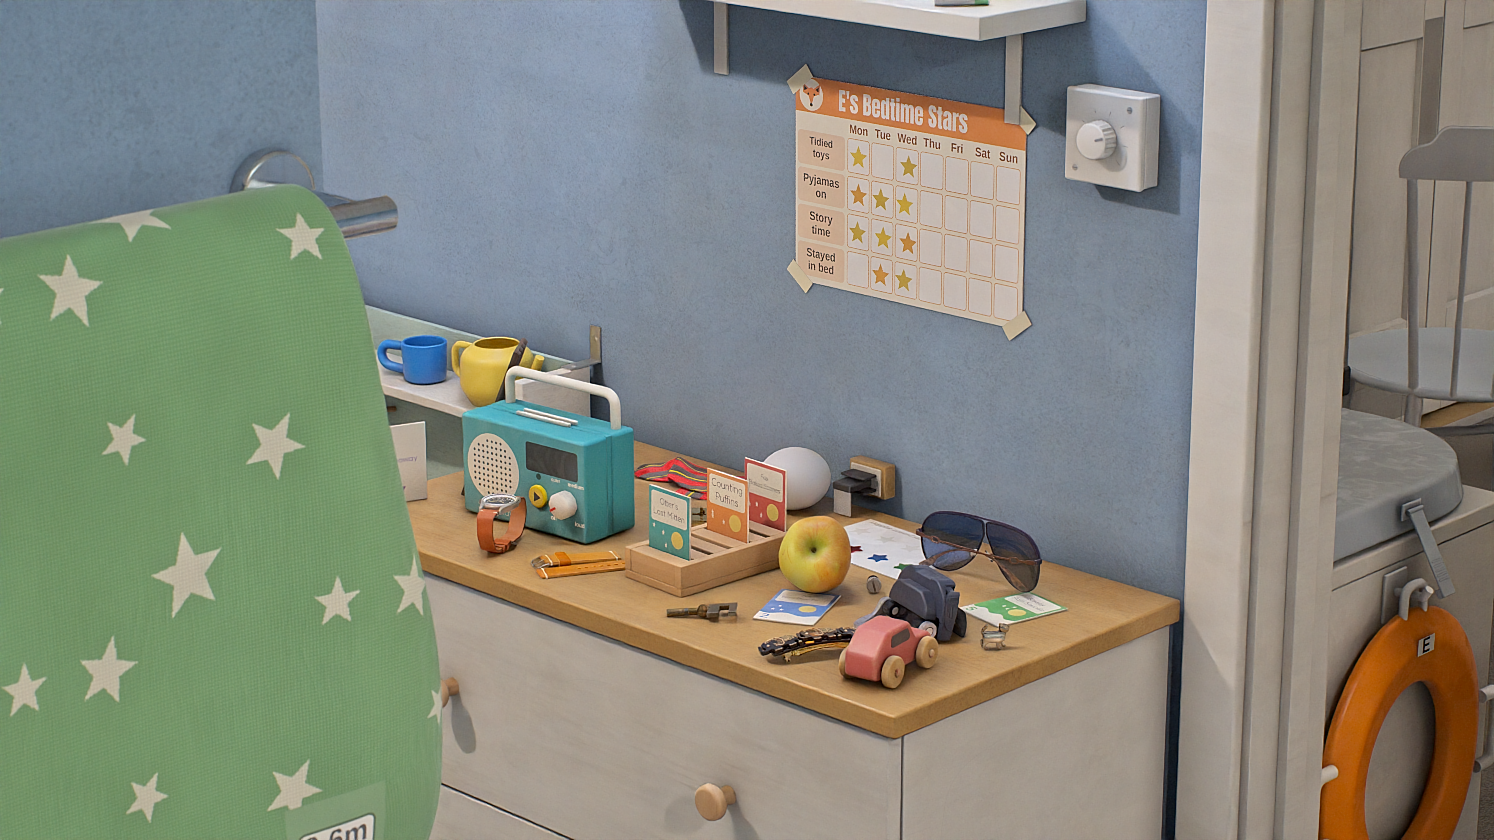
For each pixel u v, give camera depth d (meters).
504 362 3.324
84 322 1.334
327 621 1.443
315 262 1.422
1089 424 2.876
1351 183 2.755
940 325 2.983
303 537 1.427
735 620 2.771
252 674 1.426
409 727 1.492
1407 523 3.115
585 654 2.828
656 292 3.262
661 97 3.194
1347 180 2.749
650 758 2.793
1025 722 2.703
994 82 2.871
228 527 1.404
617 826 2.847
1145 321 2.803
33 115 1.412
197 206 1.391
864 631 2.613
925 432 3.027
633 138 3.237
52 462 1.332
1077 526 2.913
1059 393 2.894
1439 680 3.139
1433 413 6.136
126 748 1.385
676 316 3.247
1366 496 3.093
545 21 3.297
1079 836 2.799
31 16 1.401
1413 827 3.196
